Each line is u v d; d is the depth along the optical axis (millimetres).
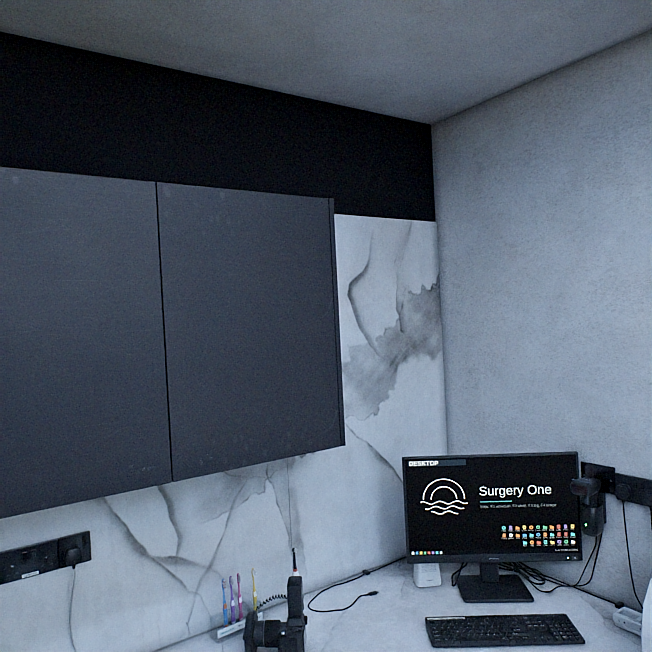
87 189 1273
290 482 1977
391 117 2282
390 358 2249
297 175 2022
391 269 2259
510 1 1476
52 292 1229
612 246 1794
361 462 2158
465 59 1803
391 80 1936
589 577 1917
